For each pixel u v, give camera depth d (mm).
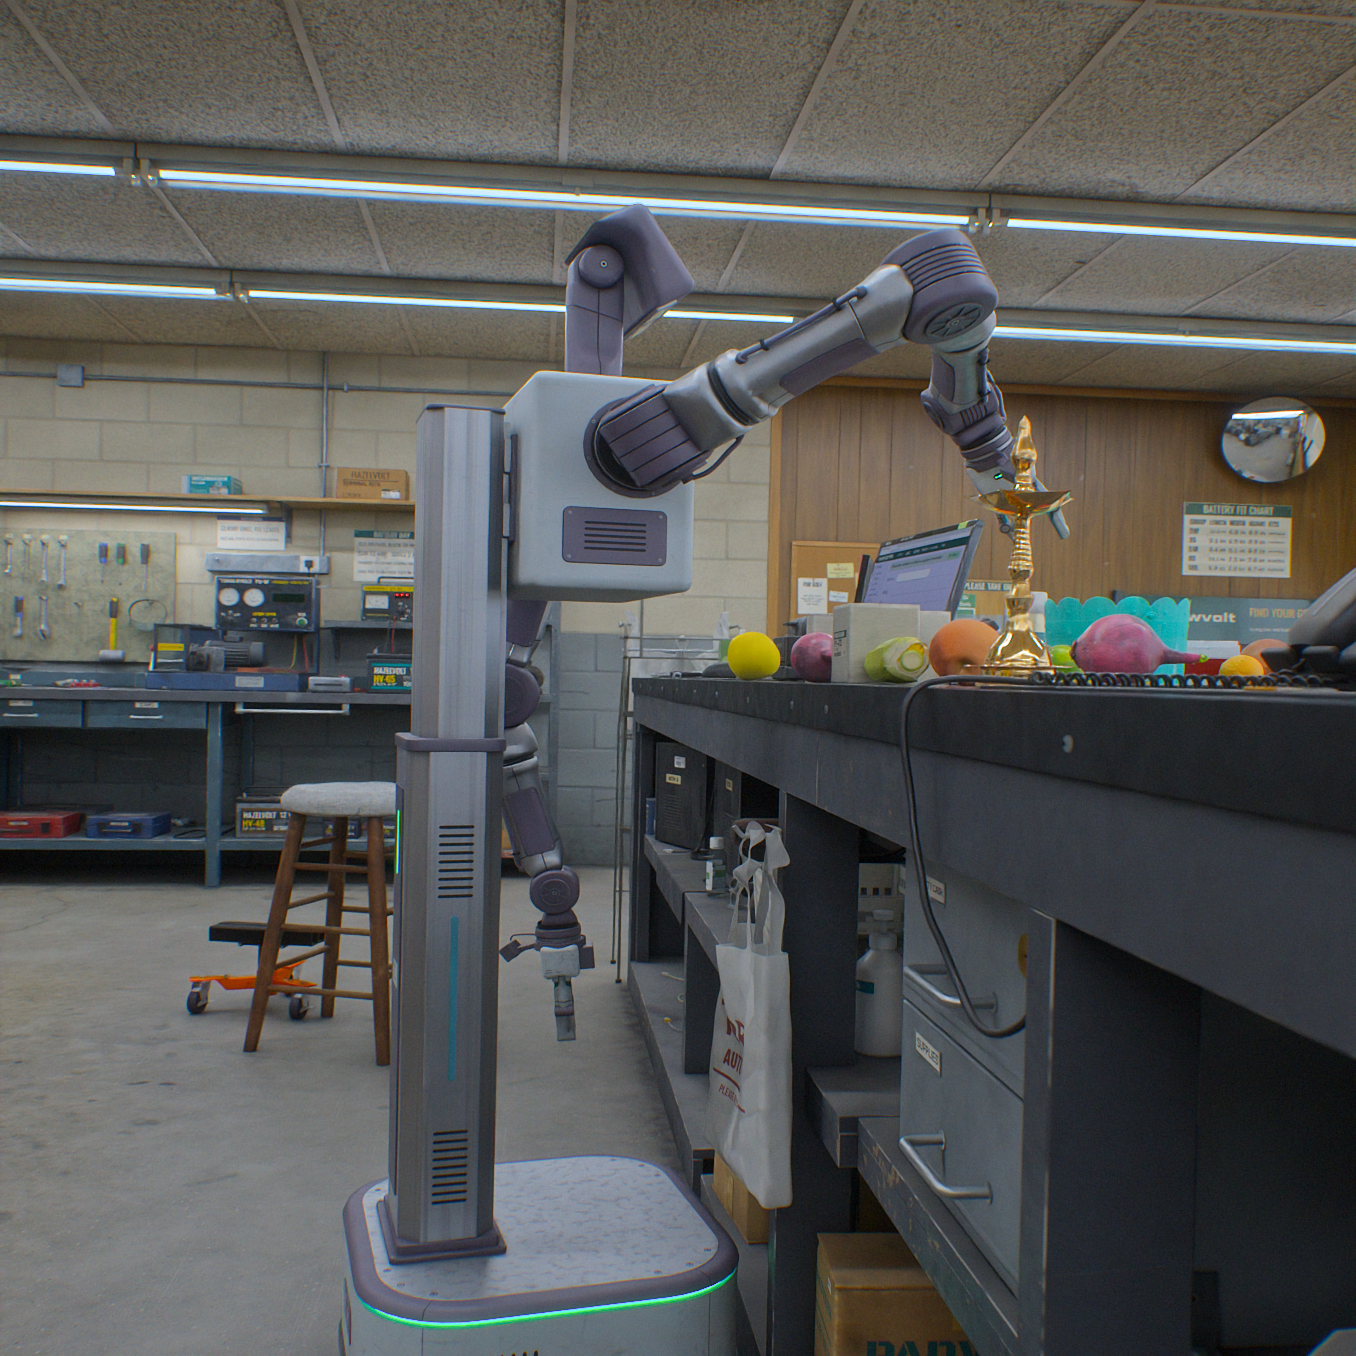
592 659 6493
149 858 6279
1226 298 5198
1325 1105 934
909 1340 1447
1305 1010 512
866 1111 1427
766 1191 1477
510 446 1610
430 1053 1559
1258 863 547
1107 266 4811
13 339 6173
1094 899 705
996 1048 1043
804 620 2217
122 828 5621
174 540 6243
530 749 1885
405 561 6379
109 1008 3616
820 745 1385
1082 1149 768
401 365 6368
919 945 1255
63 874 5918
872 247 4644
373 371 6353
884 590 3418
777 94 3446
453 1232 1571
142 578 6230
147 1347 1818
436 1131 1563
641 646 4014
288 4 3019
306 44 3210
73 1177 2417
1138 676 853
